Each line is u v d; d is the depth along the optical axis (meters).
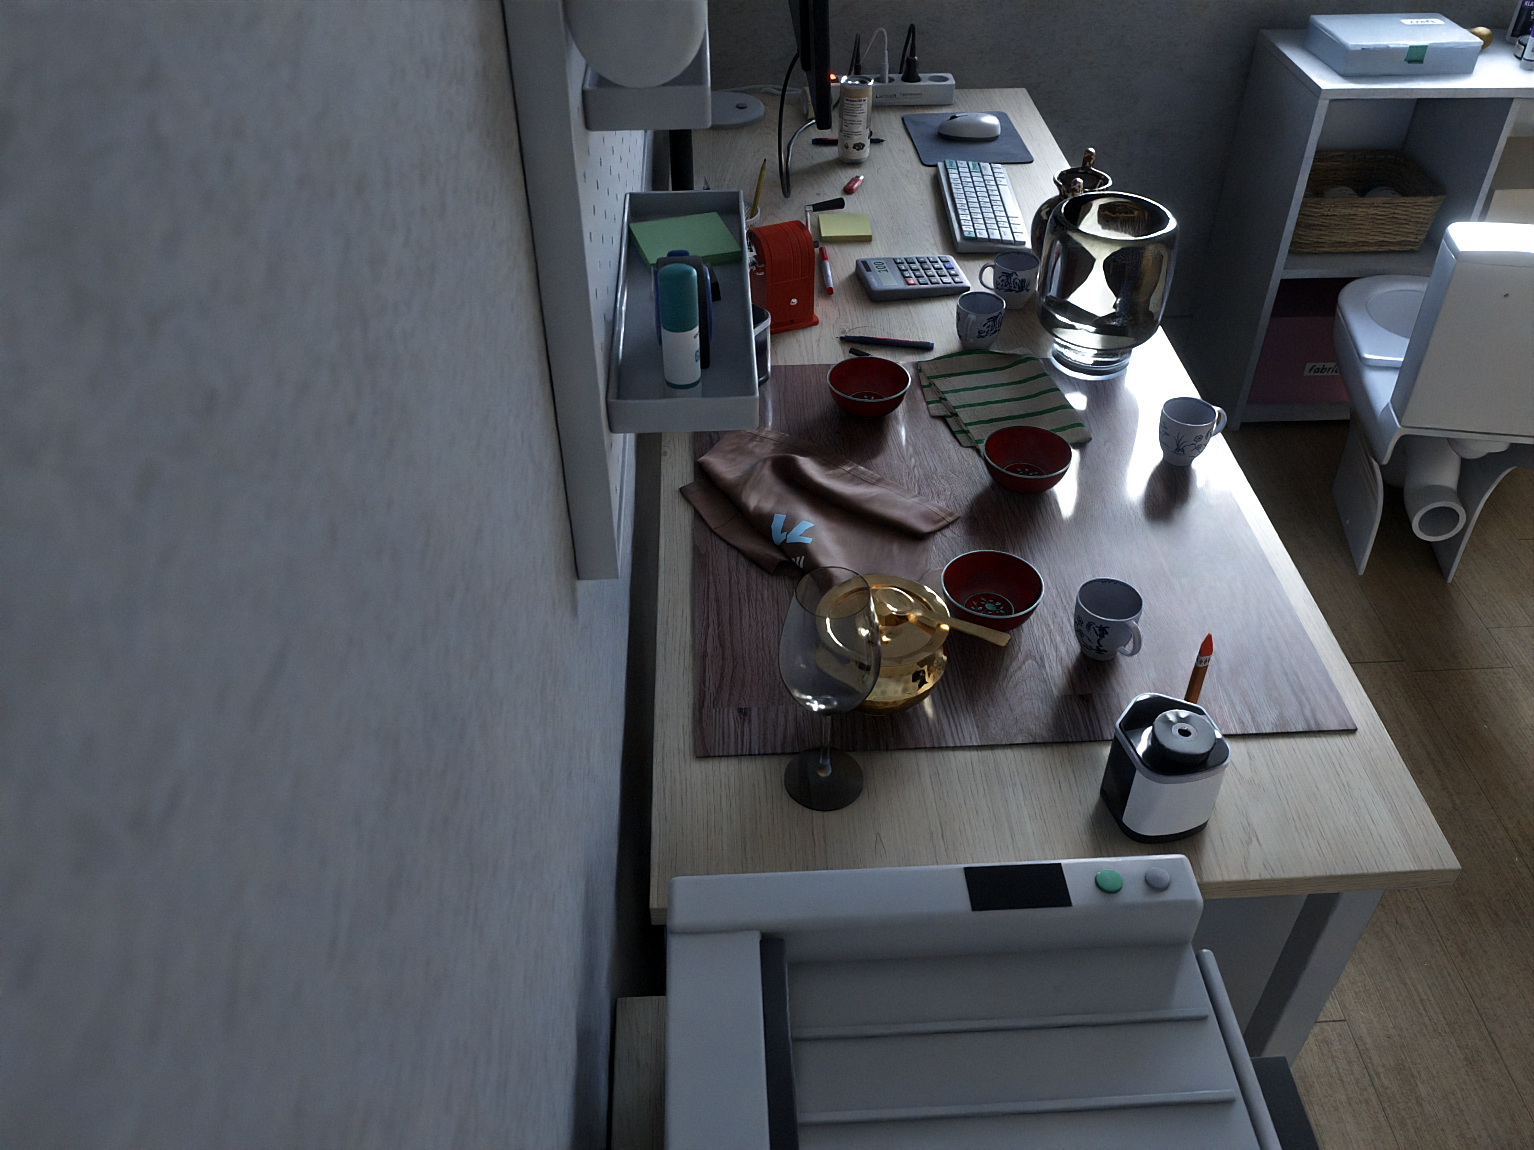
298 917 0.289
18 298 0.180
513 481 0.613
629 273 1.013
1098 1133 0.744
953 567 1.271
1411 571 2.453
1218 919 1.227
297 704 0.294
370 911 0.347
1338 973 1.173
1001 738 1.149
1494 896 1.883
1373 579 2.435
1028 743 1.146
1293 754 1.136
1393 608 2.372
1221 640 1.245
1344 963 1.162
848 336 1.680
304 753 0.298
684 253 0.894
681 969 0.786
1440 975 1.783
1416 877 1.044
